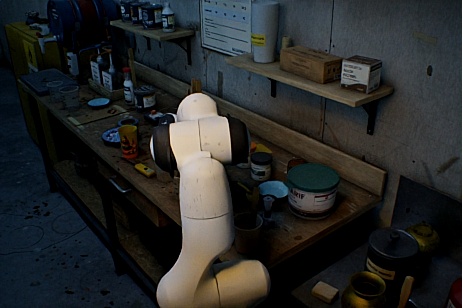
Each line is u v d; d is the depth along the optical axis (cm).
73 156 308.4
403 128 149.4
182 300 92.7
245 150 95.6
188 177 88.9
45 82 280.3
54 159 358.2
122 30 299.0
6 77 606.2
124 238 251.6
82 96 262.9
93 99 251.3
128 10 251.3
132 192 189.3
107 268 261.4
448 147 138.0
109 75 250.7
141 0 265.6
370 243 128.8
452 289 119.9
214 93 234.1
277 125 194.3
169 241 247.5
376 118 157.2
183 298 92.7
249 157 179.3
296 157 188.9
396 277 126.8
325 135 179.9
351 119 166.5
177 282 93.3
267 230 145.3
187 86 244.2
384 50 145.9
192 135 94.0
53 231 294.0
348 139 170.8
